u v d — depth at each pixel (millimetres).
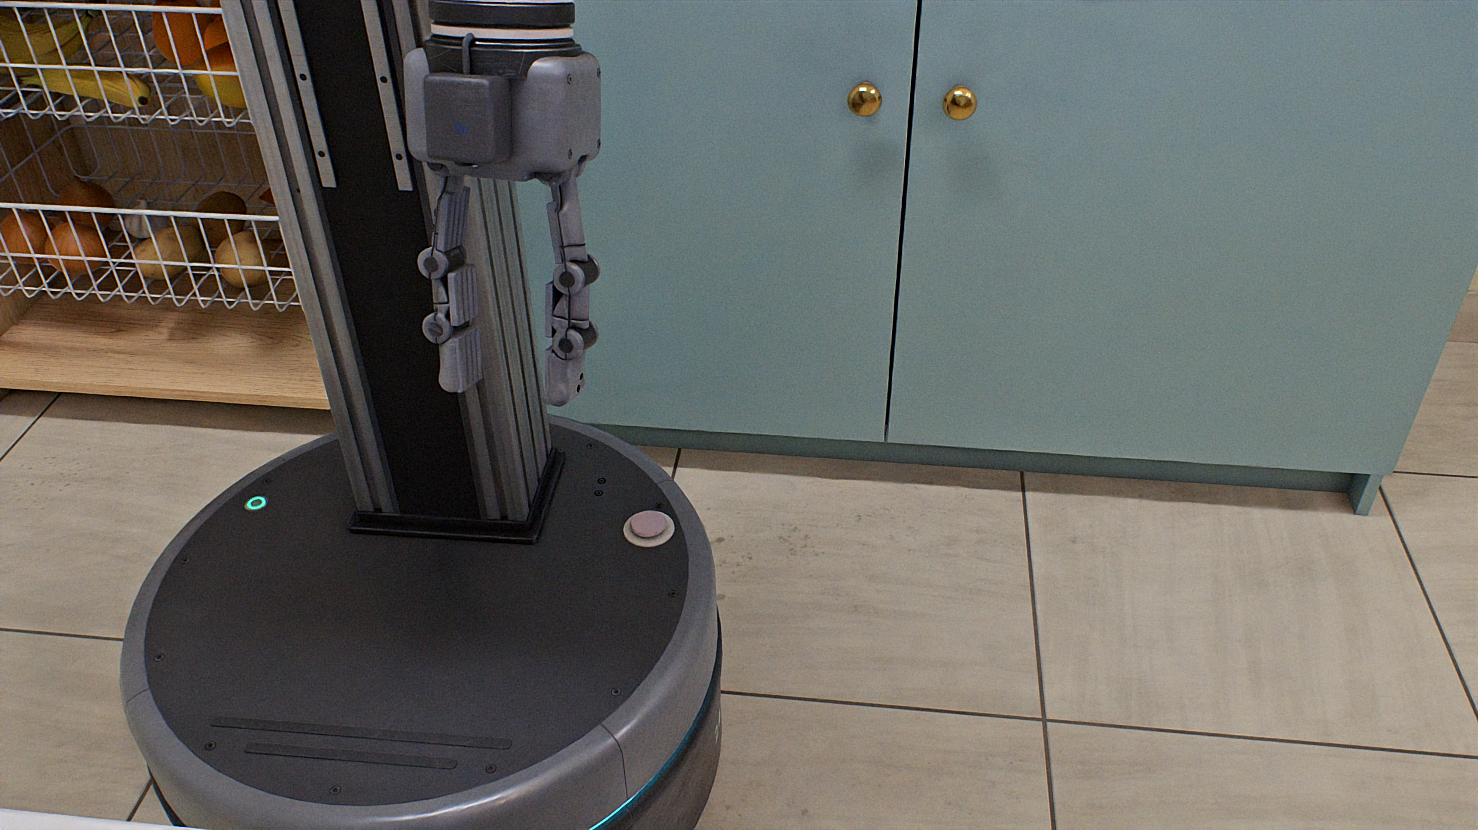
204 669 1036
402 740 975
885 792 1237
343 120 911
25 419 1730
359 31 867
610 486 1211
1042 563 1485
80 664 1380
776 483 1605
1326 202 1275
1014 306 1395
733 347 1476
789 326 1448
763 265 1401
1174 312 1376
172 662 1042
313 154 931
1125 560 1488
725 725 1304
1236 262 1329
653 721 1007
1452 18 1150
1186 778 1246
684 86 1281
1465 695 1323
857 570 1480
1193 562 1484
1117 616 1417
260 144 931
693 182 1348
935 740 1286
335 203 955
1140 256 1338
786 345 1465
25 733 1307
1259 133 1239
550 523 1170
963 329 1422
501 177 557
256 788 944
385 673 1030
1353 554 1491
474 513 1146
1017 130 1267
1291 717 1303
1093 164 1280
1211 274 1341
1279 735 1286
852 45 1233
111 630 1419
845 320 1434
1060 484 1596
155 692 1017
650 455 1652
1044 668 1359
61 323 1777
